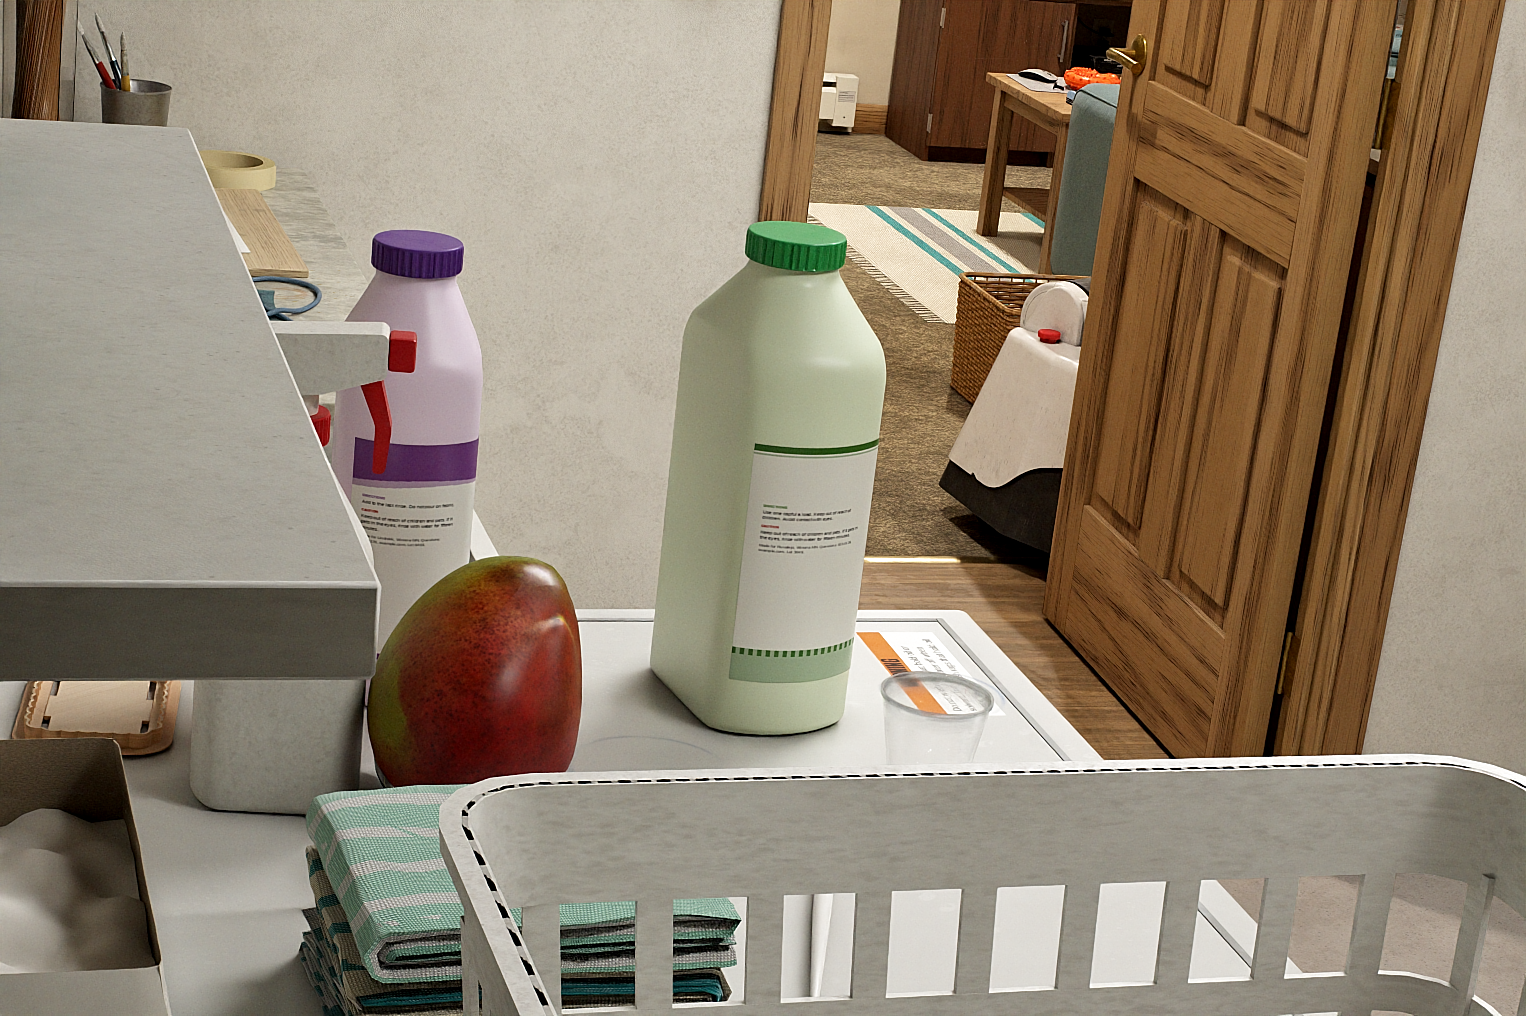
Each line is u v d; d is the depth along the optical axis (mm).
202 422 578
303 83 3118
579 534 3389
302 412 592
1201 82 4102
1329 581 3757
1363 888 986
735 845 909
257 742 1360
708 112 3256
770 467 1481
